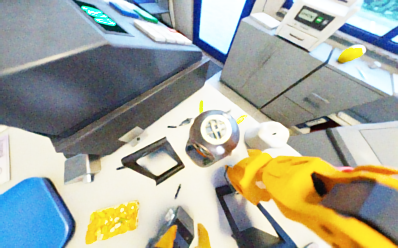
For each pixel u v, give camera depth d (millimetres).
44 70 87
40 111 103
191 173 223
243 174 113
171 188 207
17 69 78
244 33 964
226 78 1484
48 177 195
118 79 136
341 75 719
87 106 131
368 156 540
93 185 197
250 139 246
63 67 94
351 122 942
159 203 195
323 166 78
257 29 878
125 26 154
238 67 1236
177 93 248
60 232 163
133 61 135
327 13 610
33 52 85
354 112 1023
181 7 1659
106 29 123
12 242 154
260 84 1180
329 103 862
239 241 127
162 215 187
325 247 190
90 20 125
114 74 129
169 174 214
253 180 109
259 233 156
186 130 266
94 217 168
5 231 158
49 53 86
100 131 158
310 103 957
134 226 169
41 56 84
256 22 916
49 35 97
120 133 196
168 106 259
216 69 1775
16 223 163
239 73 1280
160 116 265
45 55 85
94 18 131
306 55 775
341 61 727
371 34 763
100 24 126
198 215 192
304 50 776
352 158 574
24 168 198
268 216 152
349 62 759
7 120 91
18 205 172
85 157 191
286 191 72
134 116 192
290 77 935
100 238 158
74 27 106
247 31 937
